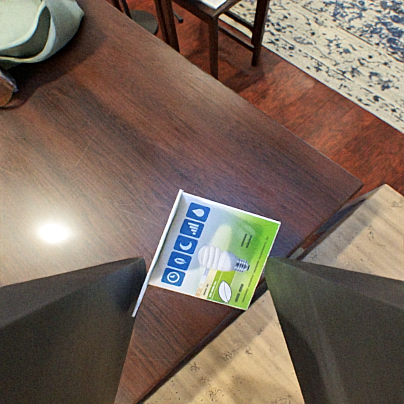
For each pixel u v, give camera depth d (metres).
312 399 0.063
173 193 0.273
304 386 0.067
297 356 0.072
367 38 1.248
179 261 0.107
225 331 0.306
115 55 0.334
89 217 0.270
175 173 0.280
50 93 0.321
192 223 0.106
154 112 0.305
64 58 0.337
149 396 0.292
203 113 0.301
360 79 1.180
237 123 0.294
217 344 0.303
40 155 0.295
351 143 1.094
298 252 0.826
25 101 0.320
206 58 1.272
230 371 0.294
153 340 0.232
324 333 0.056
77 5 0.350
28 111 0.315
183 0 0.842
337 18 1.296
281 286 0.086
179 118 0.300
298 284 0.071
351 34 1.260
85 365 0.050
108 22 0.353
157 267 0.106
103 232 0.264
